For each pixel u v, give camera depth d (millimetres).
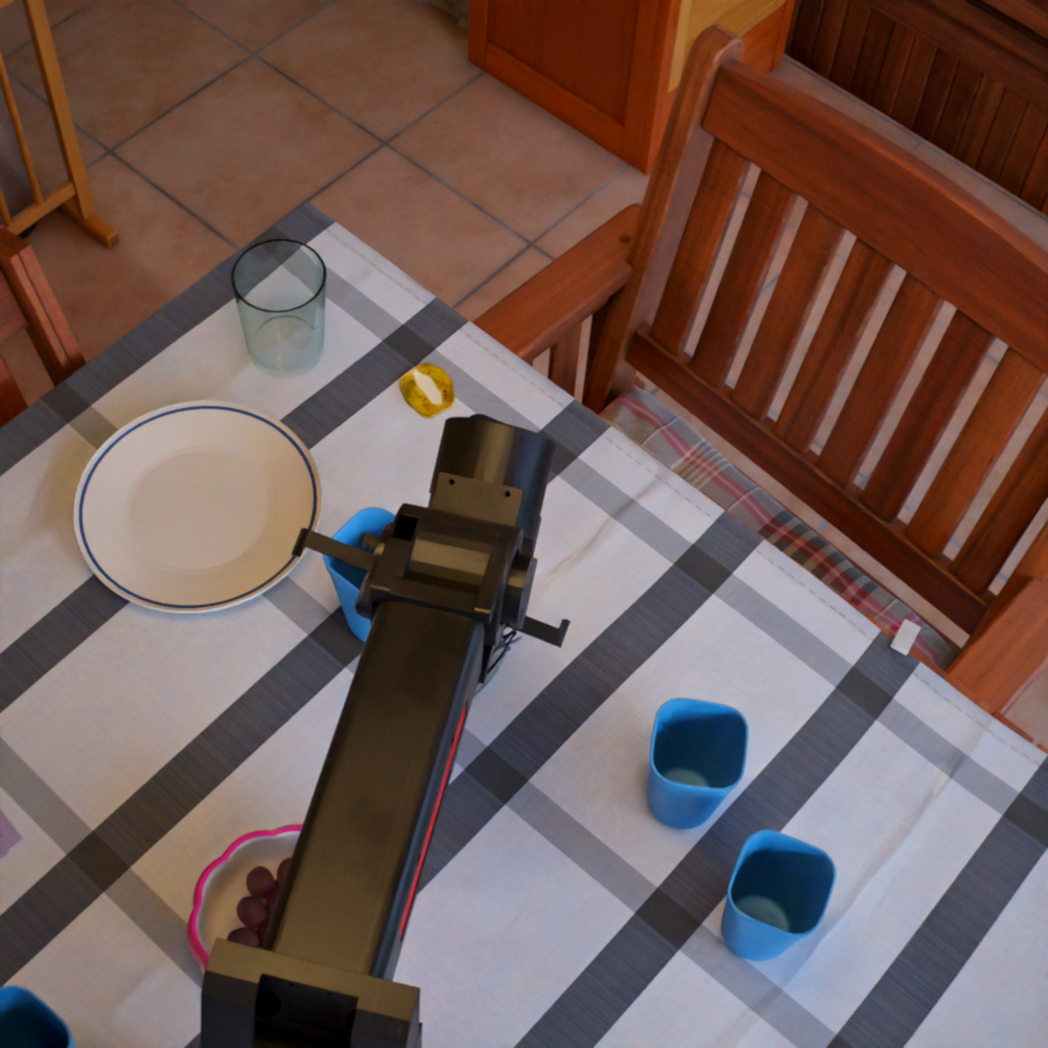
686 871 1083
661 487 1254
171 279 2351
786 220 1430
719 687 1161
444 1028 1015
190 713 1128
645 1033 1020
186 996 1017
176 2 2694
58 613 1166
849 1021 1029
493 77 2621
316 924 622
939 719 1155
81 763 1103
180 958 1031
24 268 1229
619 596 1198
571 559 1214
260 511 1216
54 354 1290
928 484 2216
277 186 2463
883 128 2604
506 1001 1027
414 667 706
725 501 1589
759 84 1364
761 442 1580
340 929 622
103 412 1267
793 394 1524
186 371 1293
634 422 1643
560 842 1090
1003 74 2526
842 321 1437
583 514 1236
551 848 1088
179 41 2639
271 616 1175
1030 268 1260
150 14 2675
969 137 2675
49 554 1193
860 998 1038
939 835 1104
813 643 1184
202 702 1134
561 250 2417
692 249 1525
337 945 617
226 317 1325
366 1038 598
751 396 1565
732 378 2300
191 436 1247
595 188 2492
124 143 2502
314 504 1212
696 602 1199
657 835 1096
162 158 2487
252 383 1289
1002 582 2134
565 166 2515
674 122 1437
